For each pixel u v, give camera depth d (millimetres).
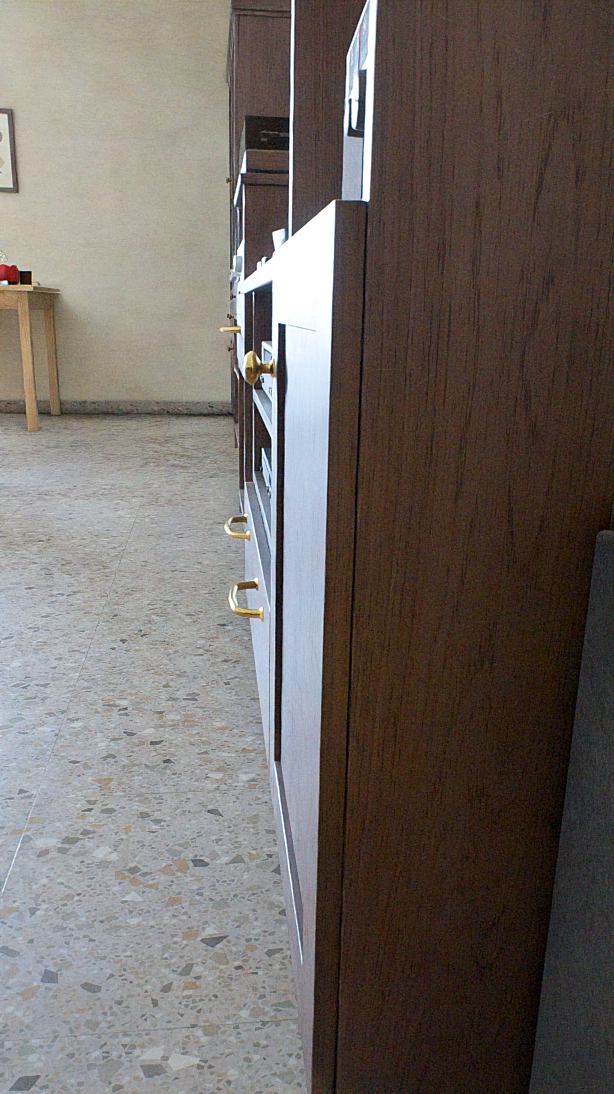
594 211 448
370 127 426
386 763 530
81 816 1103
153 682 1500
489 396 470
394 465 475
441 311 454
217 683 1501
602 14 421
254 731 1333
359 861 549
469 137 430
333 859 549
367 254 441
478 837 554
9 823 1085
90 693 1453
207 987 830
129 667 1560
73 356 5078
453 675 518
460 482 483
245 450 2222
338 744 525
